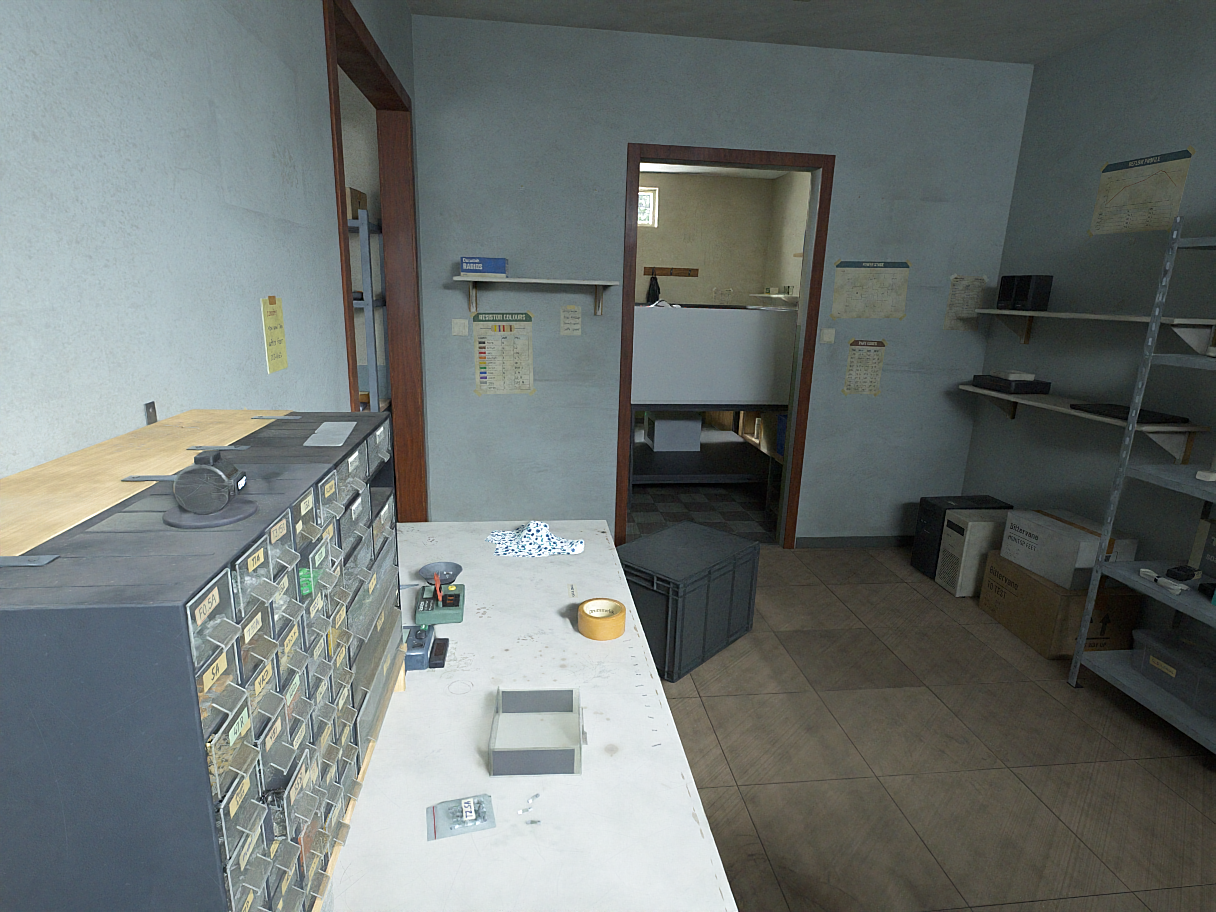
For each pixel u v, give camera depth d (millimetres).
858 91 3310
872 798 1974
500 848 854
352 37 2023
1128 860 1781
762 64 3224
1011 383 3204
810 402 3694
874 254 3528
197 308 1046
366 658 969
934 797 1985
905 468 3869
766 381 4433
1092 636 2753
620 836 879
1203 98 2536
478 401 3465
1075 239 3130
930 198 3489
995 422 3666
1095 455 3021
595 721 1111
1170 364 2189
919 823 1885
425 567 1634
